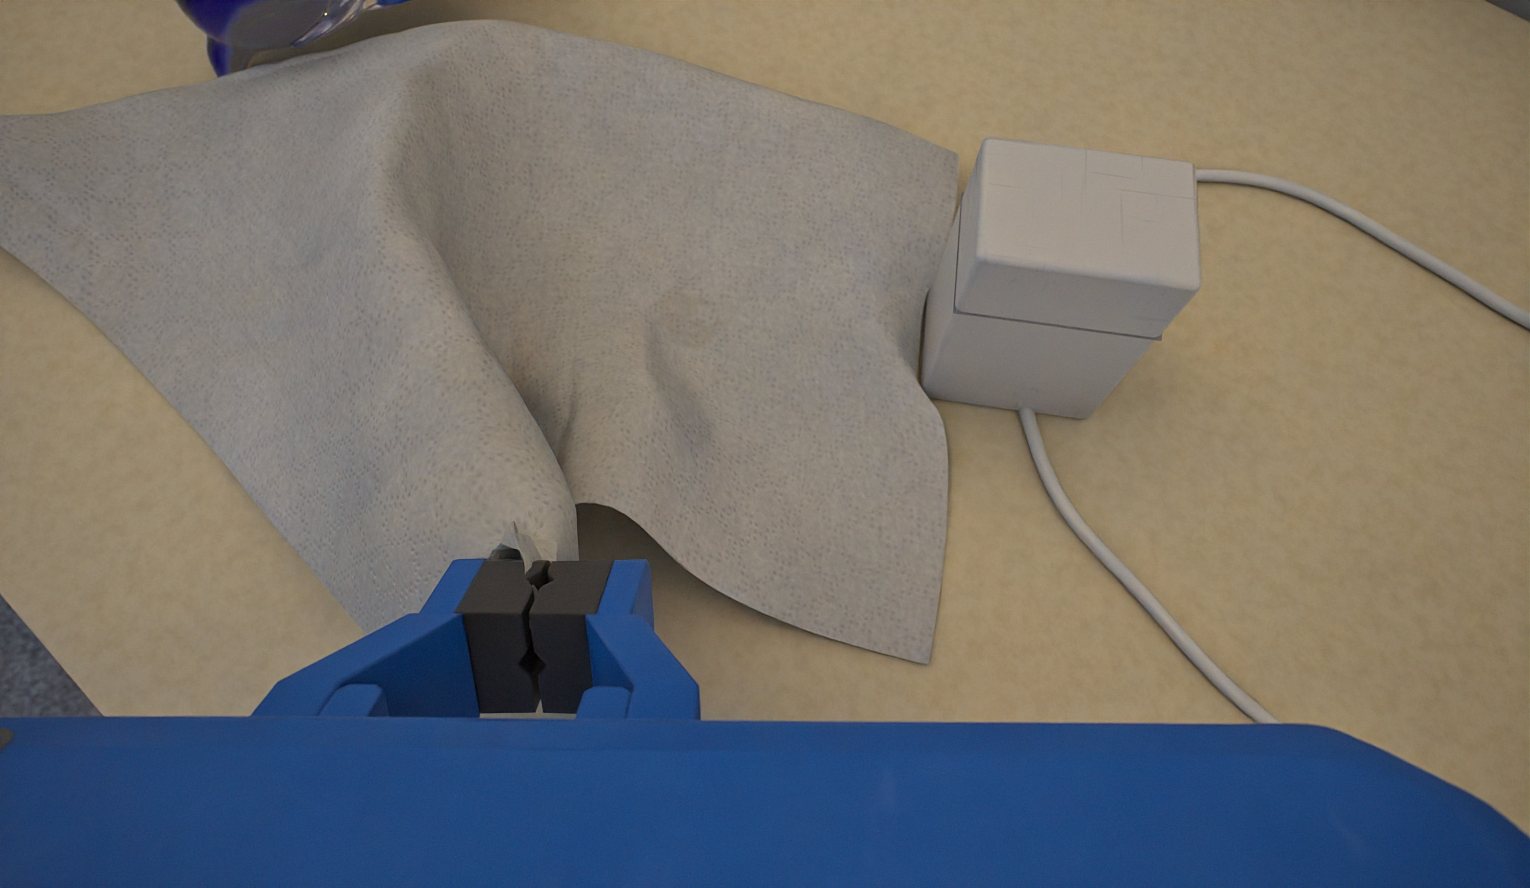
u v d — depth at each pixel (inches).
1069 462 8.65
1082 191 6.87
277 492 7.87
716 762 3.42
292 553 8.18
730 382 8.81
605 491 7.11
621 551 8.24
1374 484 8.63
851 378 8.65
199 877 2.99
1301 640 8.04
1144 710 7.78
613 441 7.41
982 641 7.99
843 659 7.91
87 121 9.46
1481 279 9.53
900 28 10.75
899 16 10.82
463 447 6.19
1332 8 10.99
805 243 9.11
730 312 9.09
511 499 5.96
